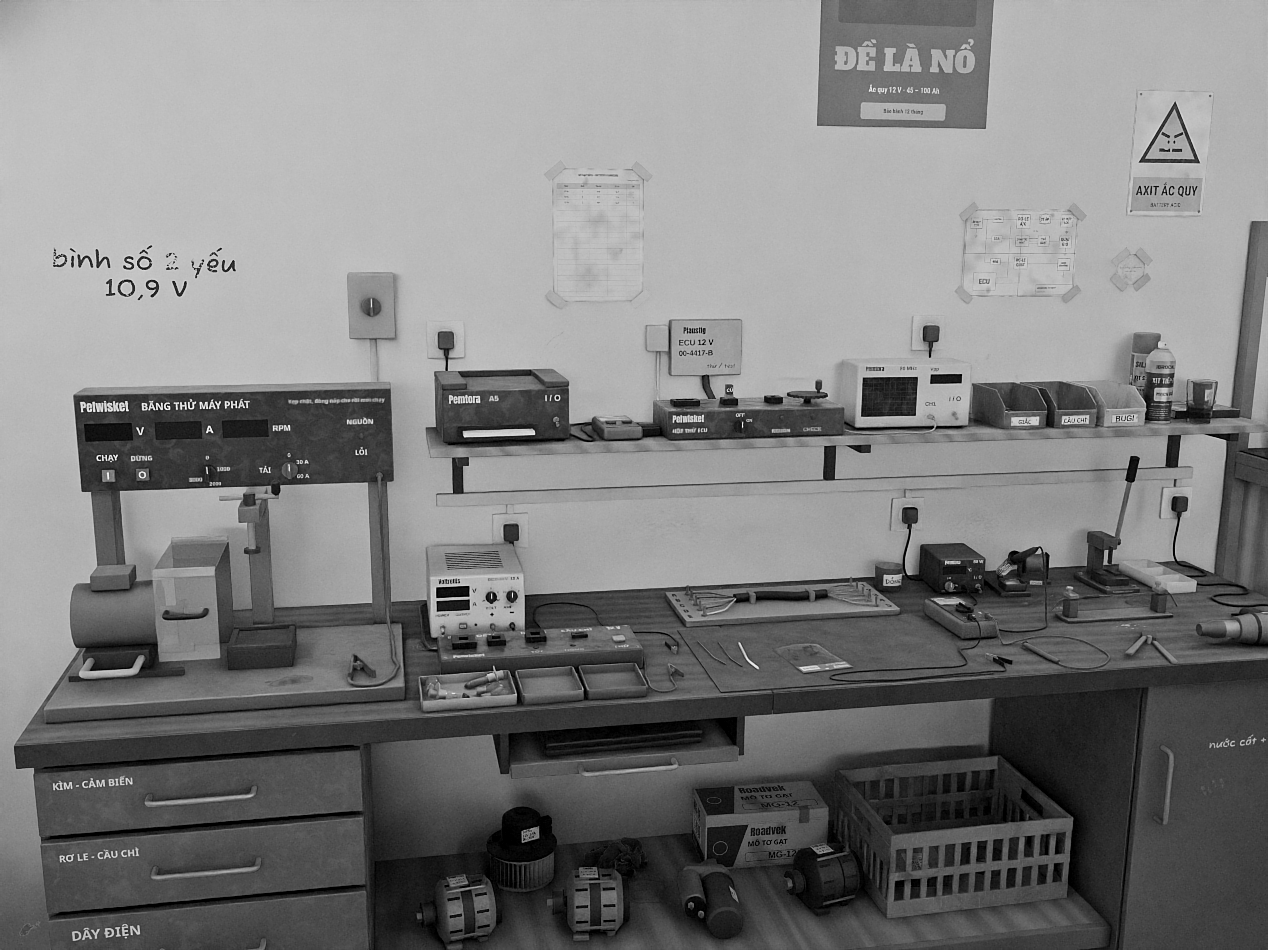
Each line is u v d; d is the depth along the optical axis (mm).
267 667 2429
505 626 2696
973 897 2828
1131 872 2699
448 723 2291
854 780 3083
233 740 2221
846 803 3005
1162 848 2701
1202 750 2669
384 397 2612
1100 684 2539
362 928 2386
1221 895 2757
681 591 3034
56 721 2238
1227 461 3283
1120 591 3032
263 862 2321
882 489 3106
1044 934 2740
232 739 2221
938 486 3134
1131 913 2721
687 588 2954
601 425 2749
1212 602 2973
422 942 2692
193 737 2207
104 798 2240
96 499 2558
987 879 2827
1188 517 3296
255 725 2235
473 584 2663
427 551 2841
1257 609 2794
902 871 2778
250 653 2417
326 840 2336
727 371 2951
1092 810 2831
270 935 2353
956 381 2871
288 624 2538
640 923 2768
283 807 2307
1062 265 3093
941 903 2813
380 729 2269
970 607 2749
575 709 2333
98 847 2256
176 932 2317
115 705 2252
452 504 2908
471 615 2677
